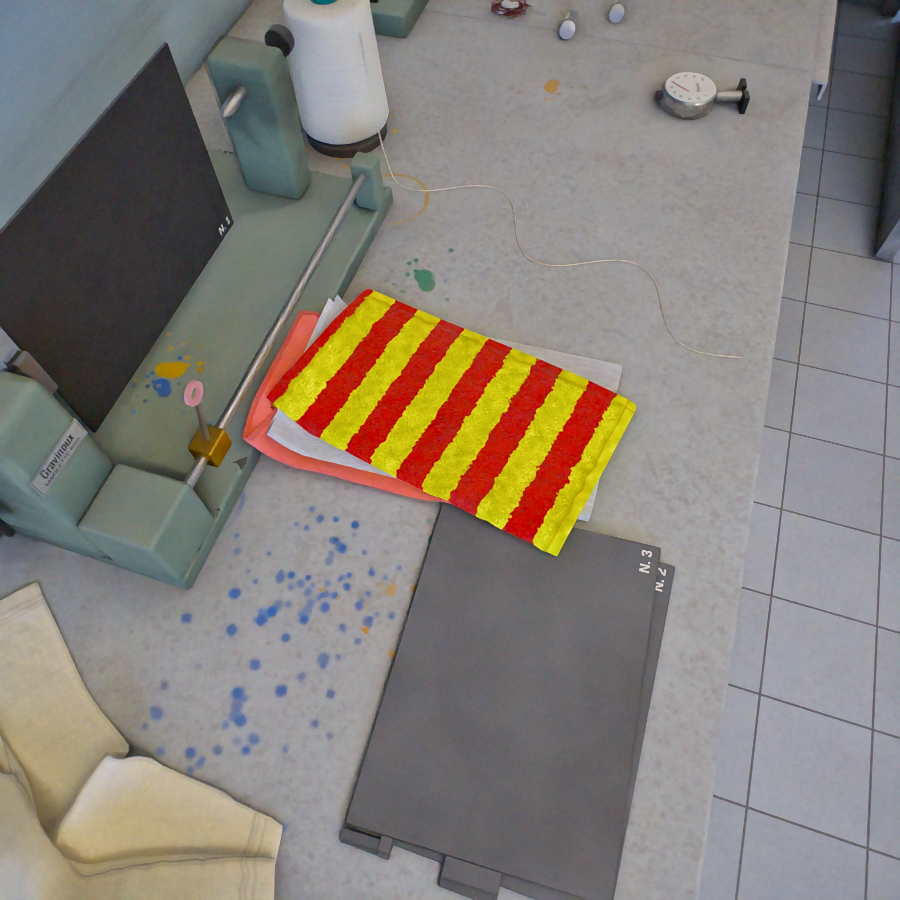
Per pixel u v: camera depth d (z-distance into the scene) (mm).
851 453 1598
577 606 523
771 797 1267
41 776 480
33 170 689
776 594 1446
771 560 1482
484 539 551
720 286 677
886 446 1604
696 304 667
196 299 662
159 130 536
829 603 1434
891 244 1822
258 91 621
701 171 755
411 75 852
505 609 524
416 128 804
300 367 609
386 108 772
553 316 665
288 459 587
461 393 611
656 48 863
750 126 788
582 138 787
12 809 440
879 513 1526
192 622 532
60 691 508
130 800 469
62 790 475
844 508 1534
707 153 768
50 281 474
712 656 509
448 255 707
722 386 621
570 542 548
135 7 758
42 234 457
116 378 564
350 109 733
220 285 670
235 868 439
